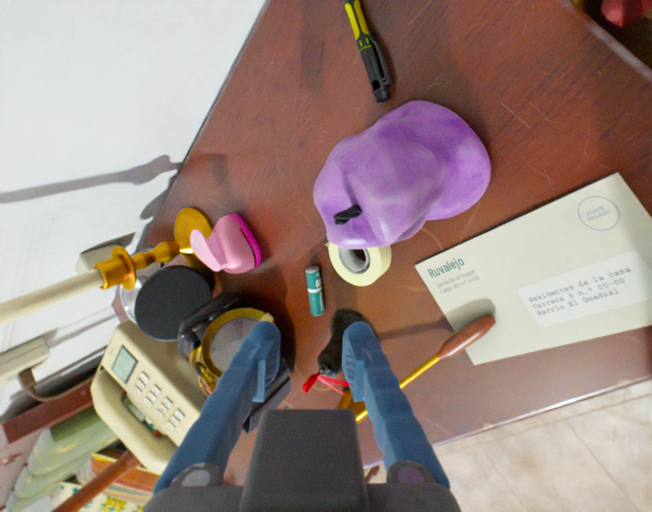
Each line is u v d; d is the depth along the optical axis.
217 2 0.337
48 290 0.360
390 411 0.174
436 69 0.273
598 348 0.245
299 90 0.351
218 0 0.336
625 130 0.216
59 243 0.480
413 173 0.198
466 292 0.289
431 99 0.279
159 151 0.458
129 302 0.511
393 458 0.152
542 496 1.071
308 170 0.363
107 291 0.701
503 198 0.262
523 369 0.276
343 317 0.366
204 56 0.380
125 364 0.524
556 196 0.243
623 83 0.213
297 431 0.111
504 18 0.241
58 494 1.550
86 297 0.663
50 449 0.883
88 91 0.326
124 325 0.512
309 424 0.115
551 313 0.256
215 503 0.109
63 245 0.489
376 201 0.182
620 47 0.212
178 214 0.504
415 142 0.220
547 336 0.260
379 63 0.298
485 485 1.173
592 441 0.965
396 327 0.336
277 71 0.362
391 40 0.289
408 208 0.188
